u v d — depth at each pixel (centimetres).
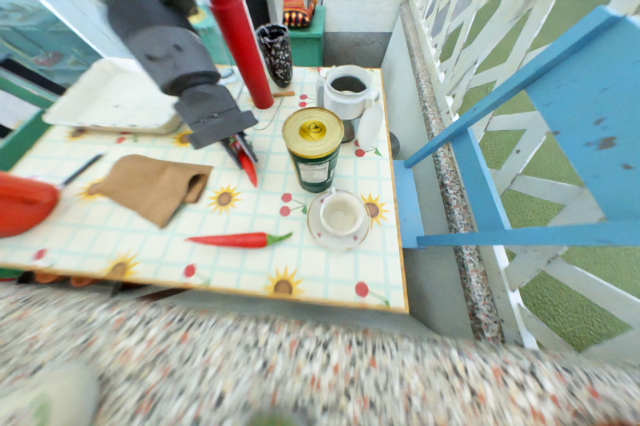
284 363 16.2
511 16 44.7
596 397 14.6
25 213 25.3
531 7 41.3
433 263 62.7
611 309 27.0
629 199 19.3
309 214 24.6
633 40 19.9
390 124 116.8
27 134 47.0
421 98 77.2
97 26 91.1
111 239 25.7
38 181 27.9
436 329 58.6
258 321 19.0
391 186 27.8
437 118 69.6
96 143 33.7
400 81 105.2
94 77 38.3
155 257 24.4
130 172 27.6
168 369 16.3
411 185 58.9
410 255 78.8
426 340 18.2
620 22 20.9
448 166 60.3
